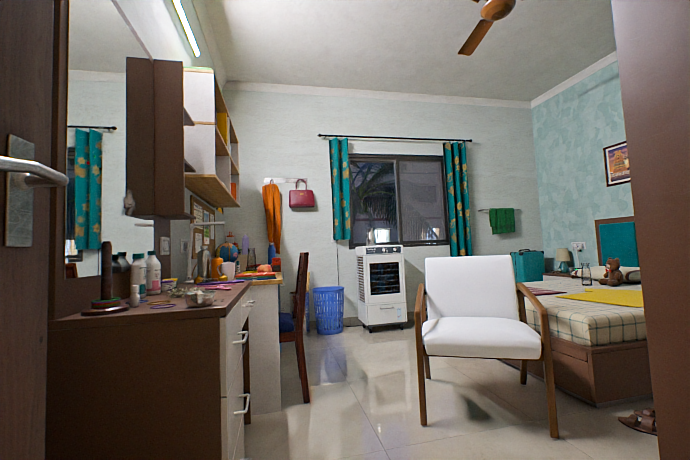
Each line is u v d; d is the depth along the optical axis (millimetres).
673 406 531
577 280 3325
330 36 3021
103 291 906
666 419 541
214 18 2725
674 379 529
